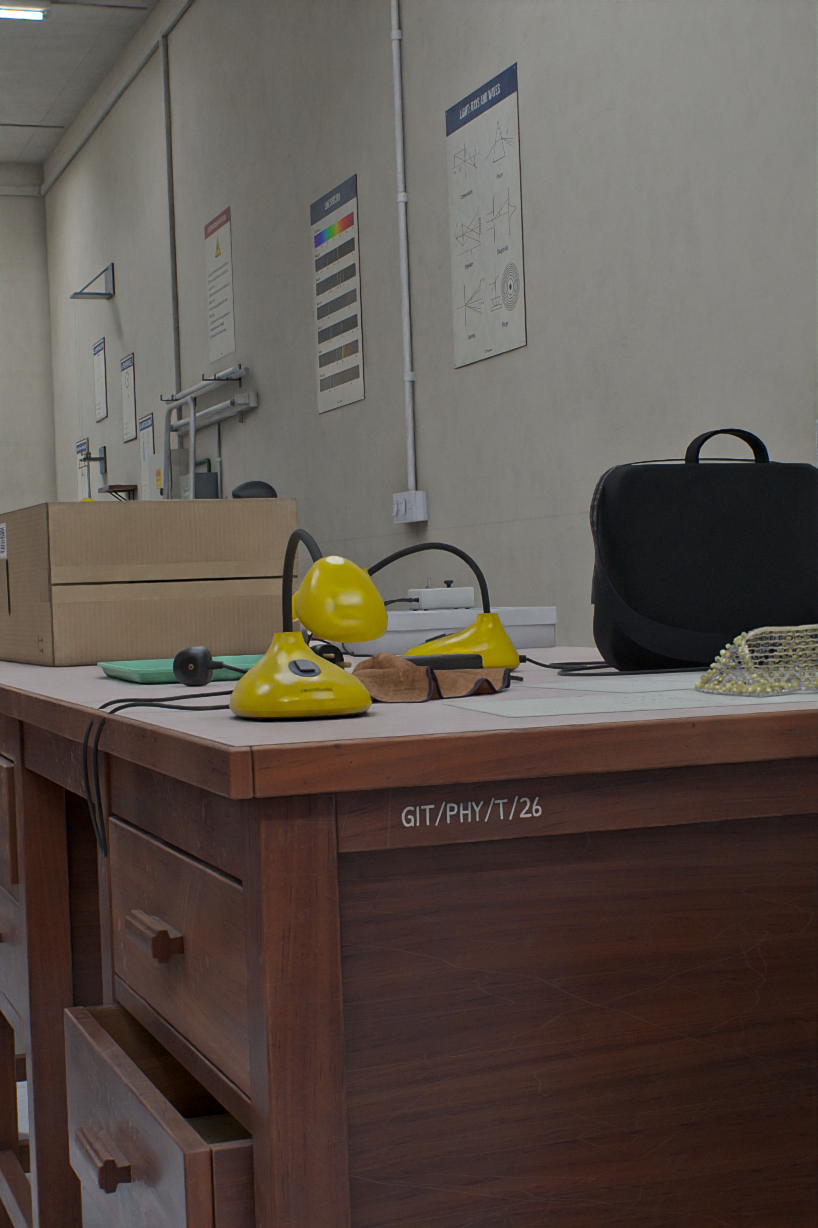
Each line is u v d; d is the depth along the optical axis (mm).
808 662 1713
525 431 4859
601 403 4434
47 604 2873
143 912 1636
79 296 9775
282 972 1311
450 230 5284
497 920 1407
